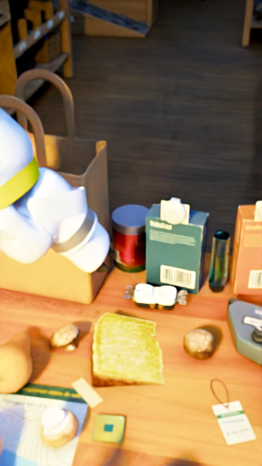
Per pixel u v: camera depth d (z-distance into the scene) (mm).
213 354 841
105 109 3974
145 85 4383
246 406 762
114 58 4957
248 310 875
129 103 4069
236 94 4220
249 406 762
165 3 6759
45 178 687
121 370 787
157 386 791
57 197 689
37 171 675
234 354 841
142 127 3714
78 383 794
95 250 756
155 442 716
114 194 2987
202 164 3274
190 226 878
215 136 3597
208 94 4220
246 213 884
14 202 681
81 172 928
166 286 934
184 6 6628
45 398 773
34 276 930
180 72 4642
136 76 4559
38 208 671
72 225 713
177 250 913
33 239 666
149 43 5346
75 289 923
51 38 4182
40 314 914
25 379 759
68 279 913
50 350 848
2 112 625
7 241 653
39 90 4292
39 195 678
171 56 5005
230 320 871
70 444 713
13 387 753
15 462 692
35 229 668
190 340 822
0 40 3317
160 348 852
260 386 791
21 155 638
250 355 822
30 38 3593
